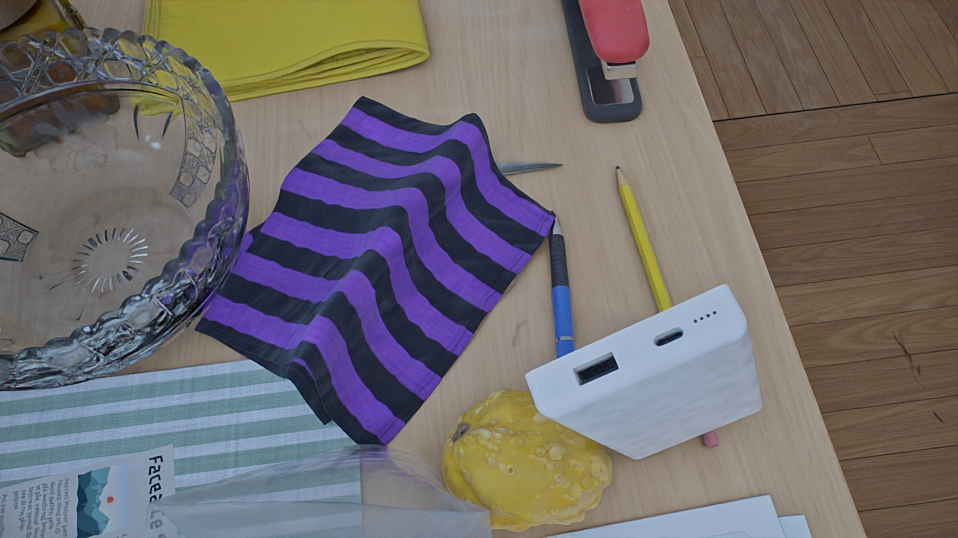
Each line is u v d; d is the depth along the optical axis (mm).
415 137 429
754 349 367
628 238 403
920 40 1476
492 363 368
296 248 402
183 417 357
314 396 337
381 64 471
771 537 319
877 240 1243
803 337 1158
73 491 340
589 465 291
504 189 415
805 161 1333
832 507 327
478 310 380
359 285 340
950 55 1452
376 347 362
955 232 1245
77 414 360
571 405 213
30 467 347
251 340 376
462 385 363
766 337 370
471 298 386
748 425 347
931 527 1008
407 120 436
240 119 458
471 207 407
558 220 410
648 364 207
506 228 404
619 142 437
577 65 461
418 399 359
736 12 1537
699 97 453
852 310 1179
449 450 300
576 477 286
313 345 319
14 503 338
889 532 1007
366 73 469
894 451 1062
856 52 1466
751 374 251
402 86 467
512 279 385
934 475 1043
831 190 1299
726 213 409
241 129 454
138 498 337
